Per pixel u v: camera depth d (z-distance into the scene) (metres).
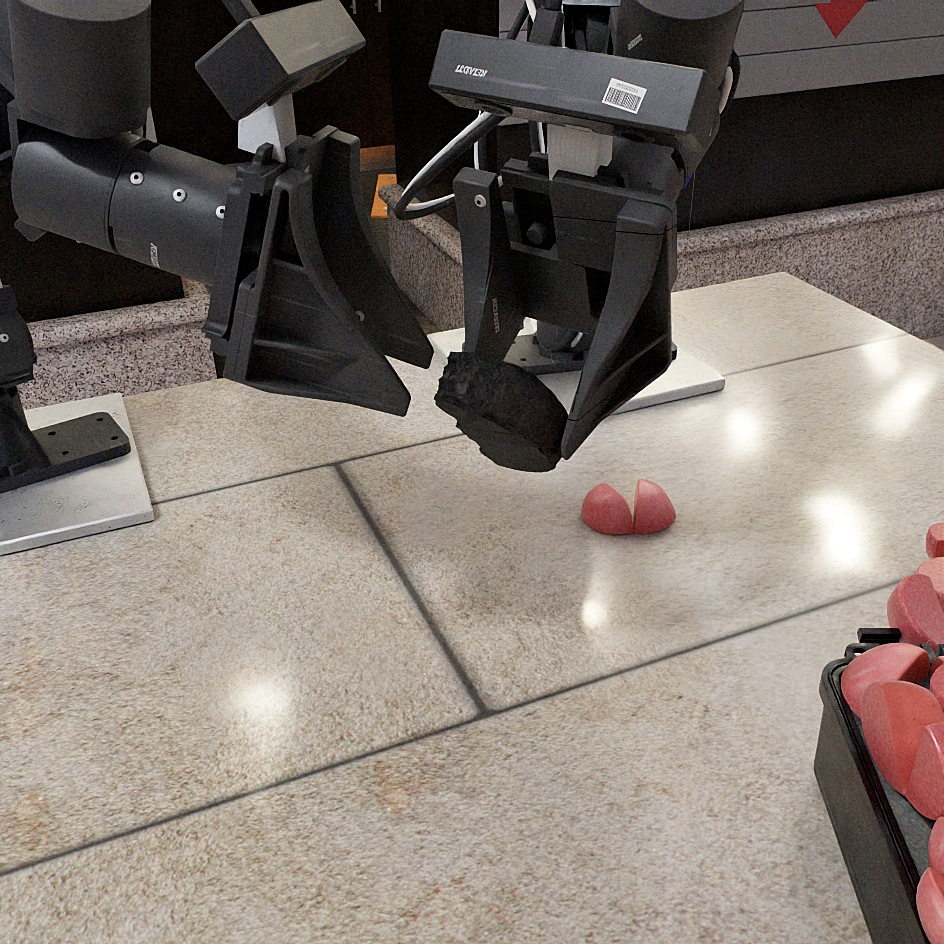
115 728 0.573
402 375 0.958
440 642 0.630
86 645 0.635
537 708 0.579
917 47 2.314
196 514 0.760
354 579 0.687
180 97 3.445
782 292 1.117
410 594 0.672
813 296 1.105
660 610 0.652
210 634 0.641
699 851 0.494
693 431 0.853
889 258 2.577
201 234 0.455
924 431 0.844
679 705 0.579
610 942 0.454
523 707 0.580
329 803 0.524
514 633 0.636
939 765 0.392
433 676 0.604
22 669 0.617
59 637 0.642
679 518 0.742
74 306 1.963
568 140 0.452
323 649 0.627
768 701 0.580
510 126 2.043
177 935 0.461
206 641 0.636
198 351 2.071
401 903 0.473
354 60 3.607
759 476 0.789
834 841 0.497
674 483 0.783
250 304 0.441
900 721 0.430
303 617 0.654
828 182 2.424
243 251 0.457
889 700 0.430
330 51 0.436
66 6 0.403
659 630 0.635
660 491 0.732
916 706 0.431
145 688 0.600
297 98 3.596
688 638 0.628
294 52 0.399
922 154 2.493
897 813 0.430
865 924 0.459
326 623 0.648
